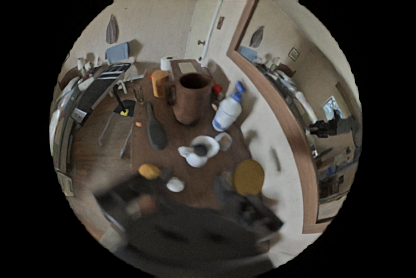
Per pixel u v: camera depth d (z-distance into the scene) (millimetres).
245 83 382
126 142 955
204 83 327
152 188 58
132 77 1544
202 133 401
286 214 180
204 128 414
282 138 253
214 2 336
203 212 54
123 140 1017
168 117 402
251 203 69
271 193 280
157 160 309
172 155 332
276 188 261
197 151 354
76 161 495
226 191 94
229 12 283
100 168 713
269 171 305
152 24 799
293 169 206
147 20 685
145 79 494
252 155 398
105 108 1132
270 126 298
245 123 427
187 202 262
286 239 103
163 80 372
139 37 911
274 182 275
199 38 795
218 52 525
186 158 338
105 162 787
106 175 713
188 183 296
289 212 171
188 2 591
